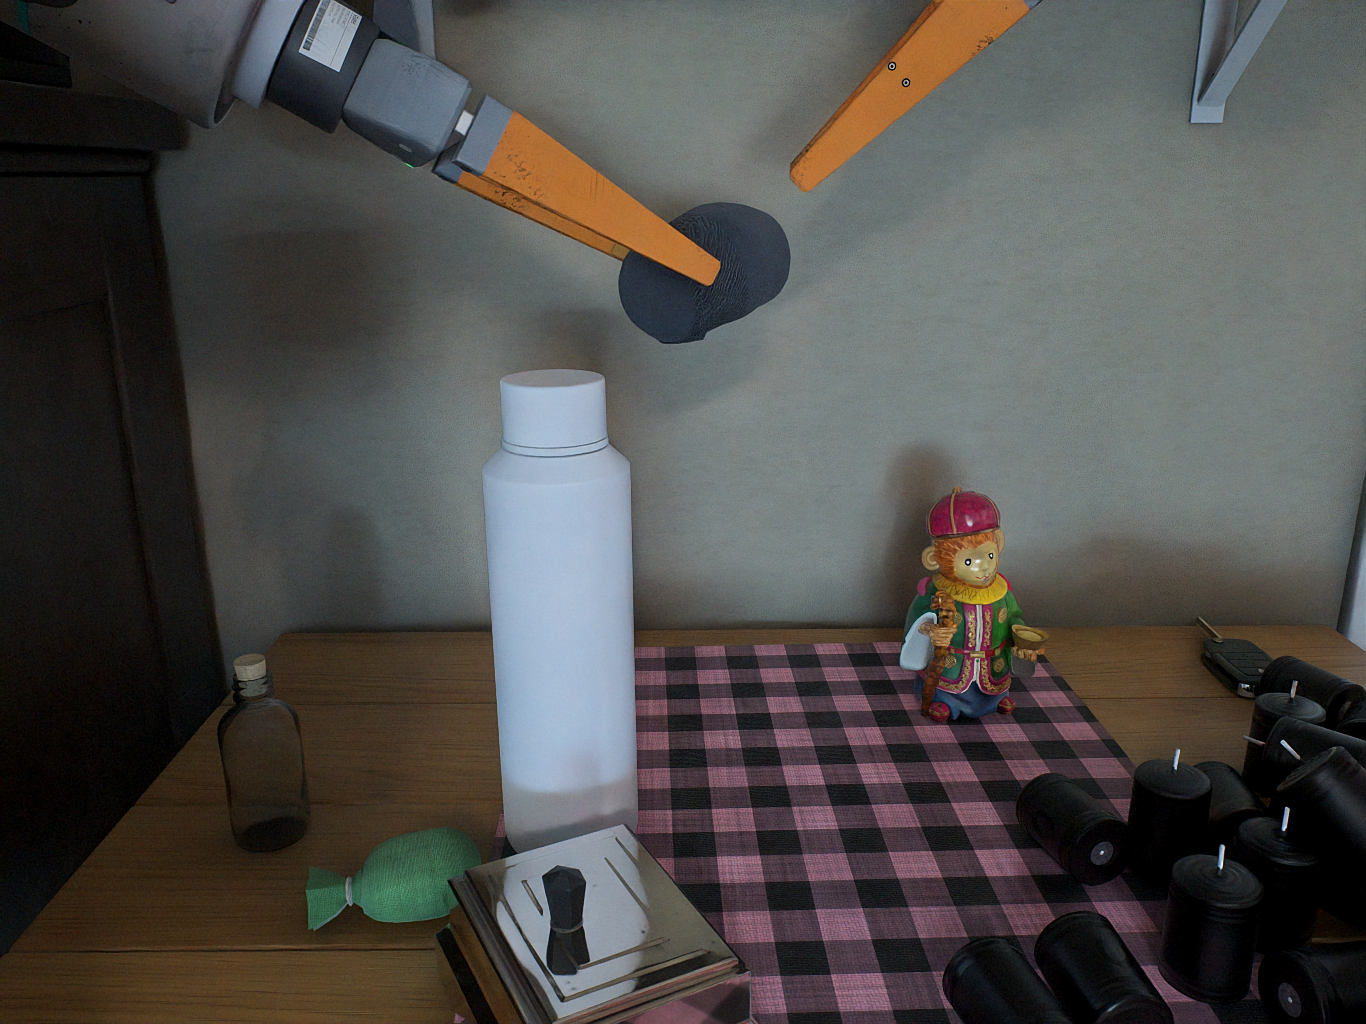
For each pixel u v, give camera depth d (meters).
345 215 0.762
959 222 0.763
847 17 0.724
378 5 0.460
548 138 0.452
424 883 0.497
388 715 0.707
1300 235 0.765
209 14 0.412
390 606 0.848
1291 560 0.836
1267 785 0.604
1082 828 0.518
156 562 0.751
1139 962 0.477
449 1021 0.450
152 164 0.752
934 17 0.453
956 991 0.430
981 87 0.737
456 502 0.823
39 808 0.623
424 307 0.781
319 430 0.807
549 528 0.479
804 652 0.789
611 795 0.528
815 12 0.723
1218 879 0.450
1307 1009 0.420
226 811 0.601
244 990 0.469
